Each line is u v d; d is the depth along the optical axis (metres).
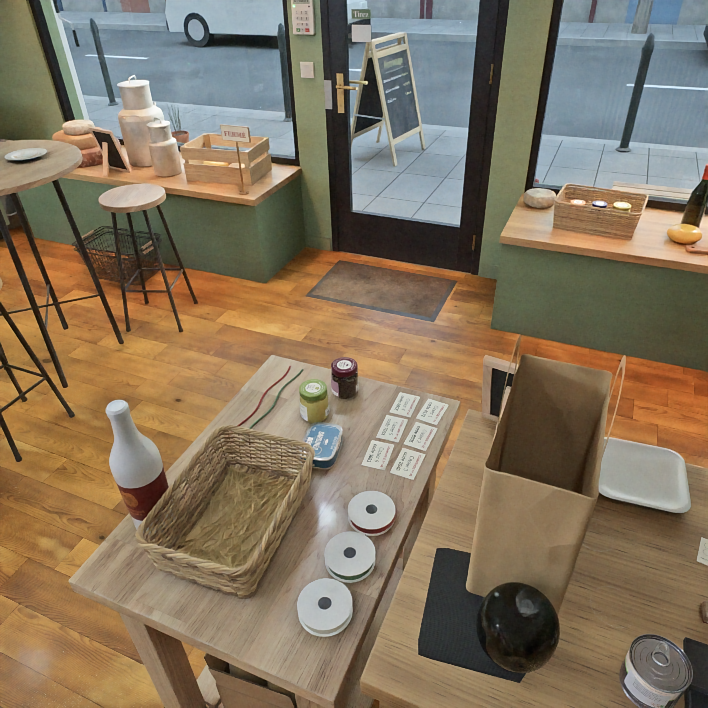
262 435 1.124
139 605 0.950
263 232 3.458
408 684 0.801
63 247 4.112
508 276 2.932
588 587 0.911
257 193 3.344
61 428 2.592
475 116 3.105
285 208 3.640
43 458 2.445
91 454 2.457
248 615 0.931
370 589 0.962
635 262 2.624
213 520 1.062
